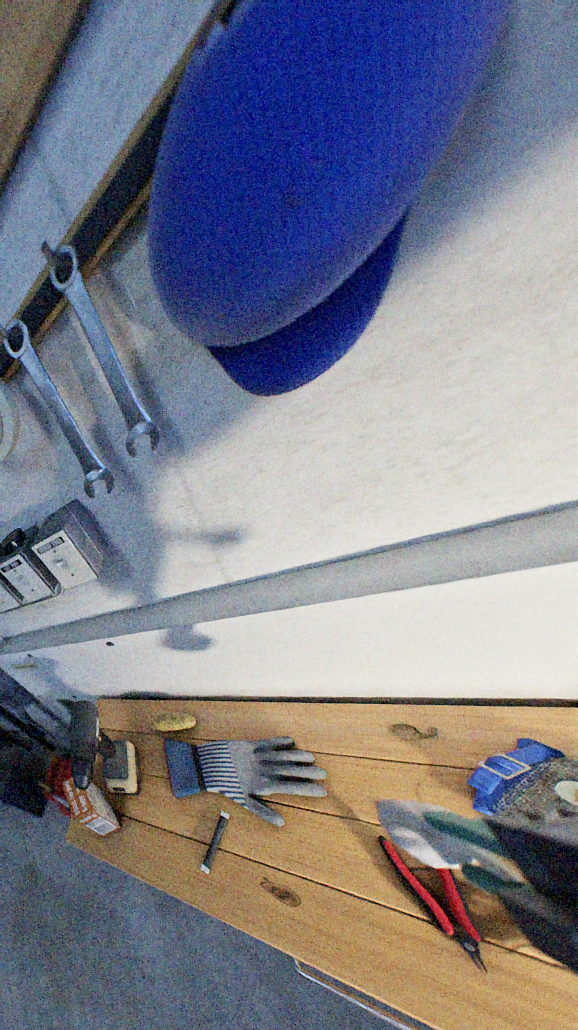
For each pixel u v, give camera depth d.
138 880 1.206
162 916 1.091
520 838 0.174
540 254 0.209
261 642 0.483
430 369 0.264
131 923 1.137
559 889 0.165
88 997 1.089
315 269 0.196
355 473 0.337
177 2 0.192
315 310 0.258
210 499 0.417
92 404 0.382
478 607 0.325
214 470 0.387
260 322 0.230
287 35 0.145
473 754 0.383
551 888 0.168
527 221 0.202
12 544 0.536
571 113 0.176
